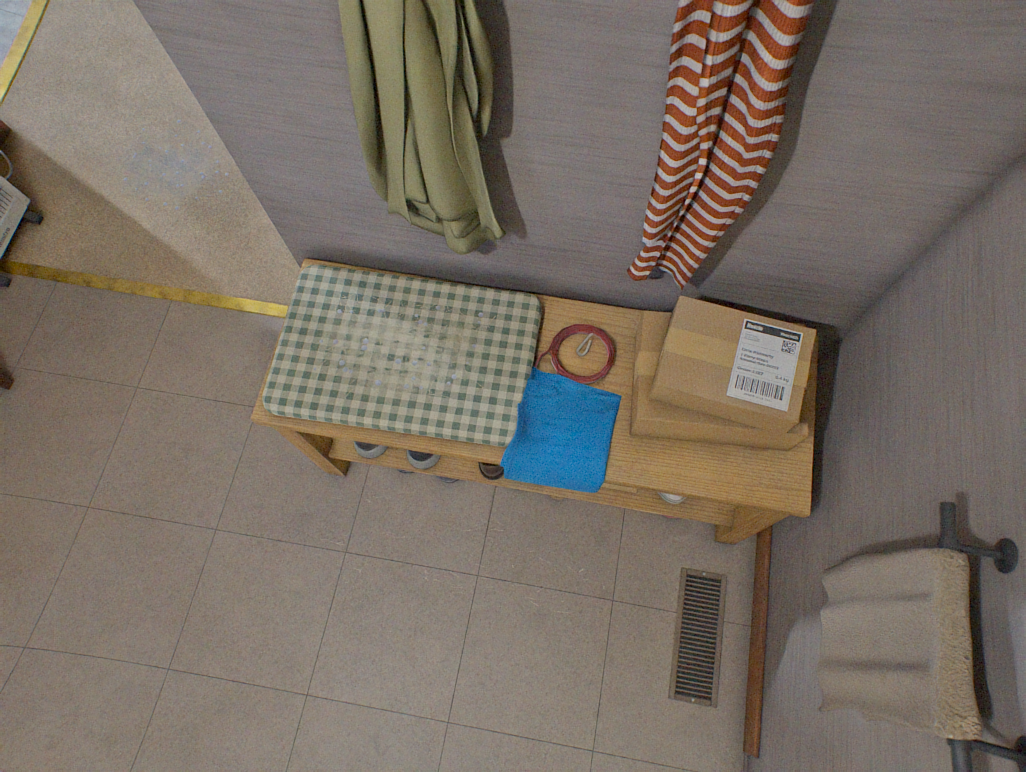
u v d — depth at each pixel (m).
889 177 0.981
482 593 1.685
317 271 1.415
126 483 1.786
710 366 1.185
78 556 1.725
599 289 1.405
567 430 1.327
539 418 1.331
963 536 0.880
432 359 1.344
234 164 2.119
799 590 1.411
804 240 1.145
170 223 2.050
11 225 1.991
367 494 1.771
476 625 1.661
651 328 1.293
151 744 1.583
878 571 0.913
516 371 1.338
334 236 1.396
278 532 1.740
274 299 1.962
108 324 1.939
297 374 1.339
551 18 0.833
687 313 1.220
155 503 1.768
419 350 1.354
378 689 1.615
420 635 1.654
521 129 1.017
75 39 2.276
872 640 0.923
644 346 1.281
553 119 0.987
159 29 0.967
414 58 0.815
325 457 1.612
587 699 1.604
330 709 1.602
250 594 1.690
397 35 0.784
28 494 1.779
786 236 1.143
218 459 1.805
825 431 1.413
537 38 0.863
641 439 1.324
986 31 0.769
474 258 1.378
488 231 1.218
